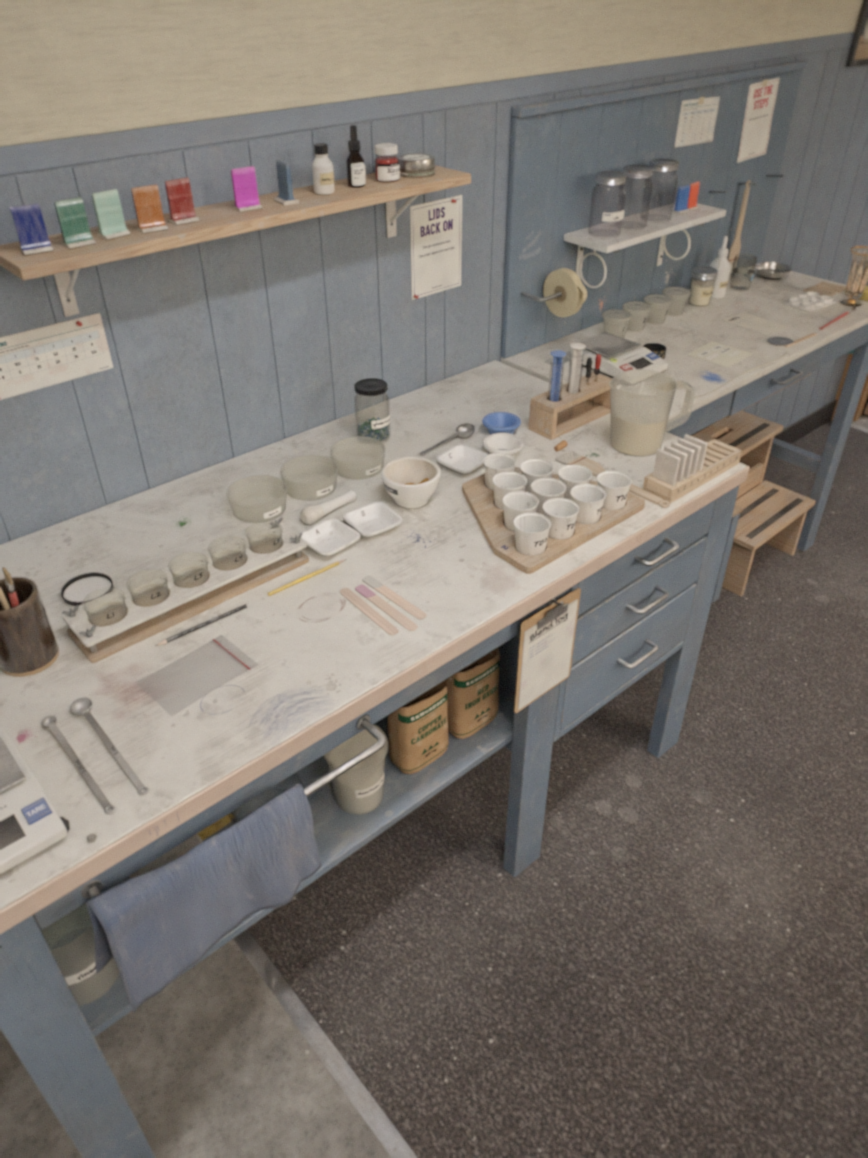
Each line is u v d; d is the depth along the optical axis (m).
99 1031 1.300
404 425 1.919
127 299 1.508
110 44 1.313
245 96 1.485
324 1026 1.740
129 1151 1.435
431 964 1.843
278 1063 1.683
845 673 2.556
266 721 1.197
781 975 1.818
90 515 1.629
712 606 2.816
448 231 1.918
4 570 1.132
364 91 1.630
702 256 2.599
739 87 2.349
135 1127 1.414
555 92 1.948
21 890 0.987
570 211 2.127
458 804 2.182
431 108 1.746
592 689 1.825
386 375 1.992
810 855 2.053
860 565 2.992
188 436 1.714
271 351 1.754
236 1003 1.779
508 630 1.496
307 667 1.285
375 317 1.893
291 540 1.470
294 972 1.831
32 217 1.276
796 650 2.640
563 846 2.079
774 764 2.279
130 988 1.112
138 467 1.672
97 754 1.151
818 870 2.020
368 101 1.645
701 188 2.441
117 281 1.482
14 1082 1.660
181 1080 1.660
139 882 1.087
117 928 1.054
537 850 2.027
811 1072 1.663
